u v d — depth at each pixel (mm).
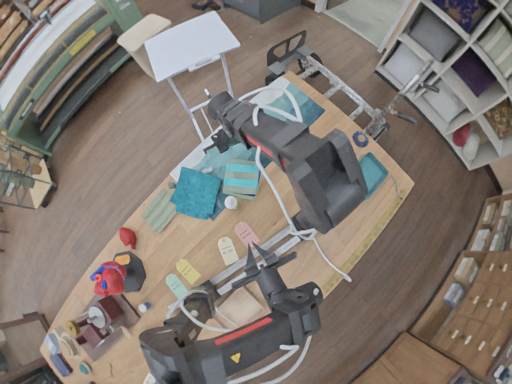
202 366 202
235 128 362
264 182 690
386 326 1375
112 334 576
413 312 1383
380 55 1854
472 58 920
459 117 1416
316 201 237
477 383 394
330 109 737
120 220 1573
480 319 708
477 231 1391
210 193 667
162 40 830
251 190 670
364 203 672
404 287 1432
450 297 1222
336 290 1453
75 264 1499
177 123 1718
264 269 442
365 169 689
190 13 2022
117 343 585
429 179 1594
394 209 666
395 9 2082
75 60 1996
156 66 796
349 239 652
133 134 1712
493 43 563
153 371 212
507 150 973
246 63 1824
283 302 355
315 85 1767
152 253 653
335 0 1881
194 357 206
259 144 323
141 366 568
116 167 1659
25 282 1430
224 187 675
